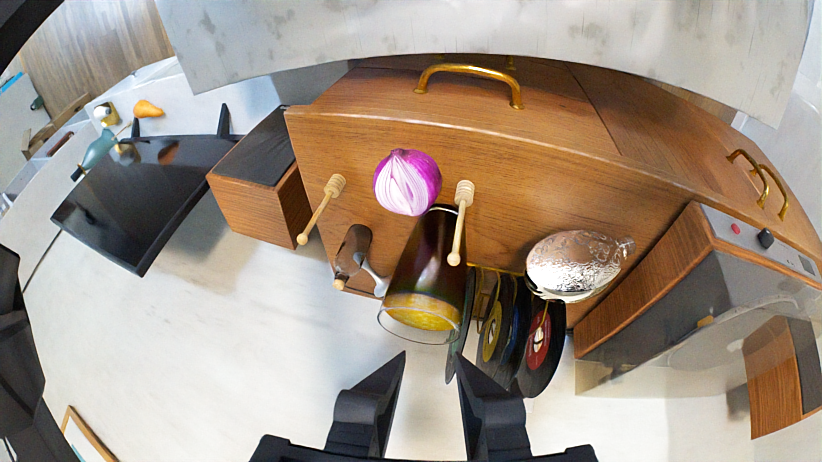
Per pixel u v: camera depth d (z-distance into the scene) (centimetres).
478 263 44.1
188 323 59.0
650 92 47.8
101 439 36.1
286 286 66.3
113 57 96.0
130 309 59.8
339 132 31.7
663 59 20.0
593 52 23.2
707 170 28.7
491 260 42.7
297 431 46.4
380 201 30.3
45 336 48.7
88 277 65.4
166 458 38.4
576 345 46.6
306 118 31.0
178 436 42.1
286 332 59.2
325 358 55.9
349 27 28.2
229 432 44.7
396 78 39.3
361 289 60.5
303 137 33.3
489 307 46.2
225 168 46.1
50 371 42.1
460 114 31.9
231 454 41.9
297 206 53.3
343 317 61.7
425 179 27.5
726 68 16.1
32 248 62.3
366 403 12.0
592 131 31.3
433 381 53.1
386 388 14.2
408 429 47.4
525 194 32.0
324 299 64.4
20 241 54.8
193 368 52.3
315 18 27.7
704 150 32.9
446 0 23.7
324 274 68.5
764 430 20.2
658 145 31.2
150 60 98.8
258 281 67.0
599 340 39.1
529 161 28.5
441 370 54.5
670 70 20.5
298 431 46.4
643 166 25.2
